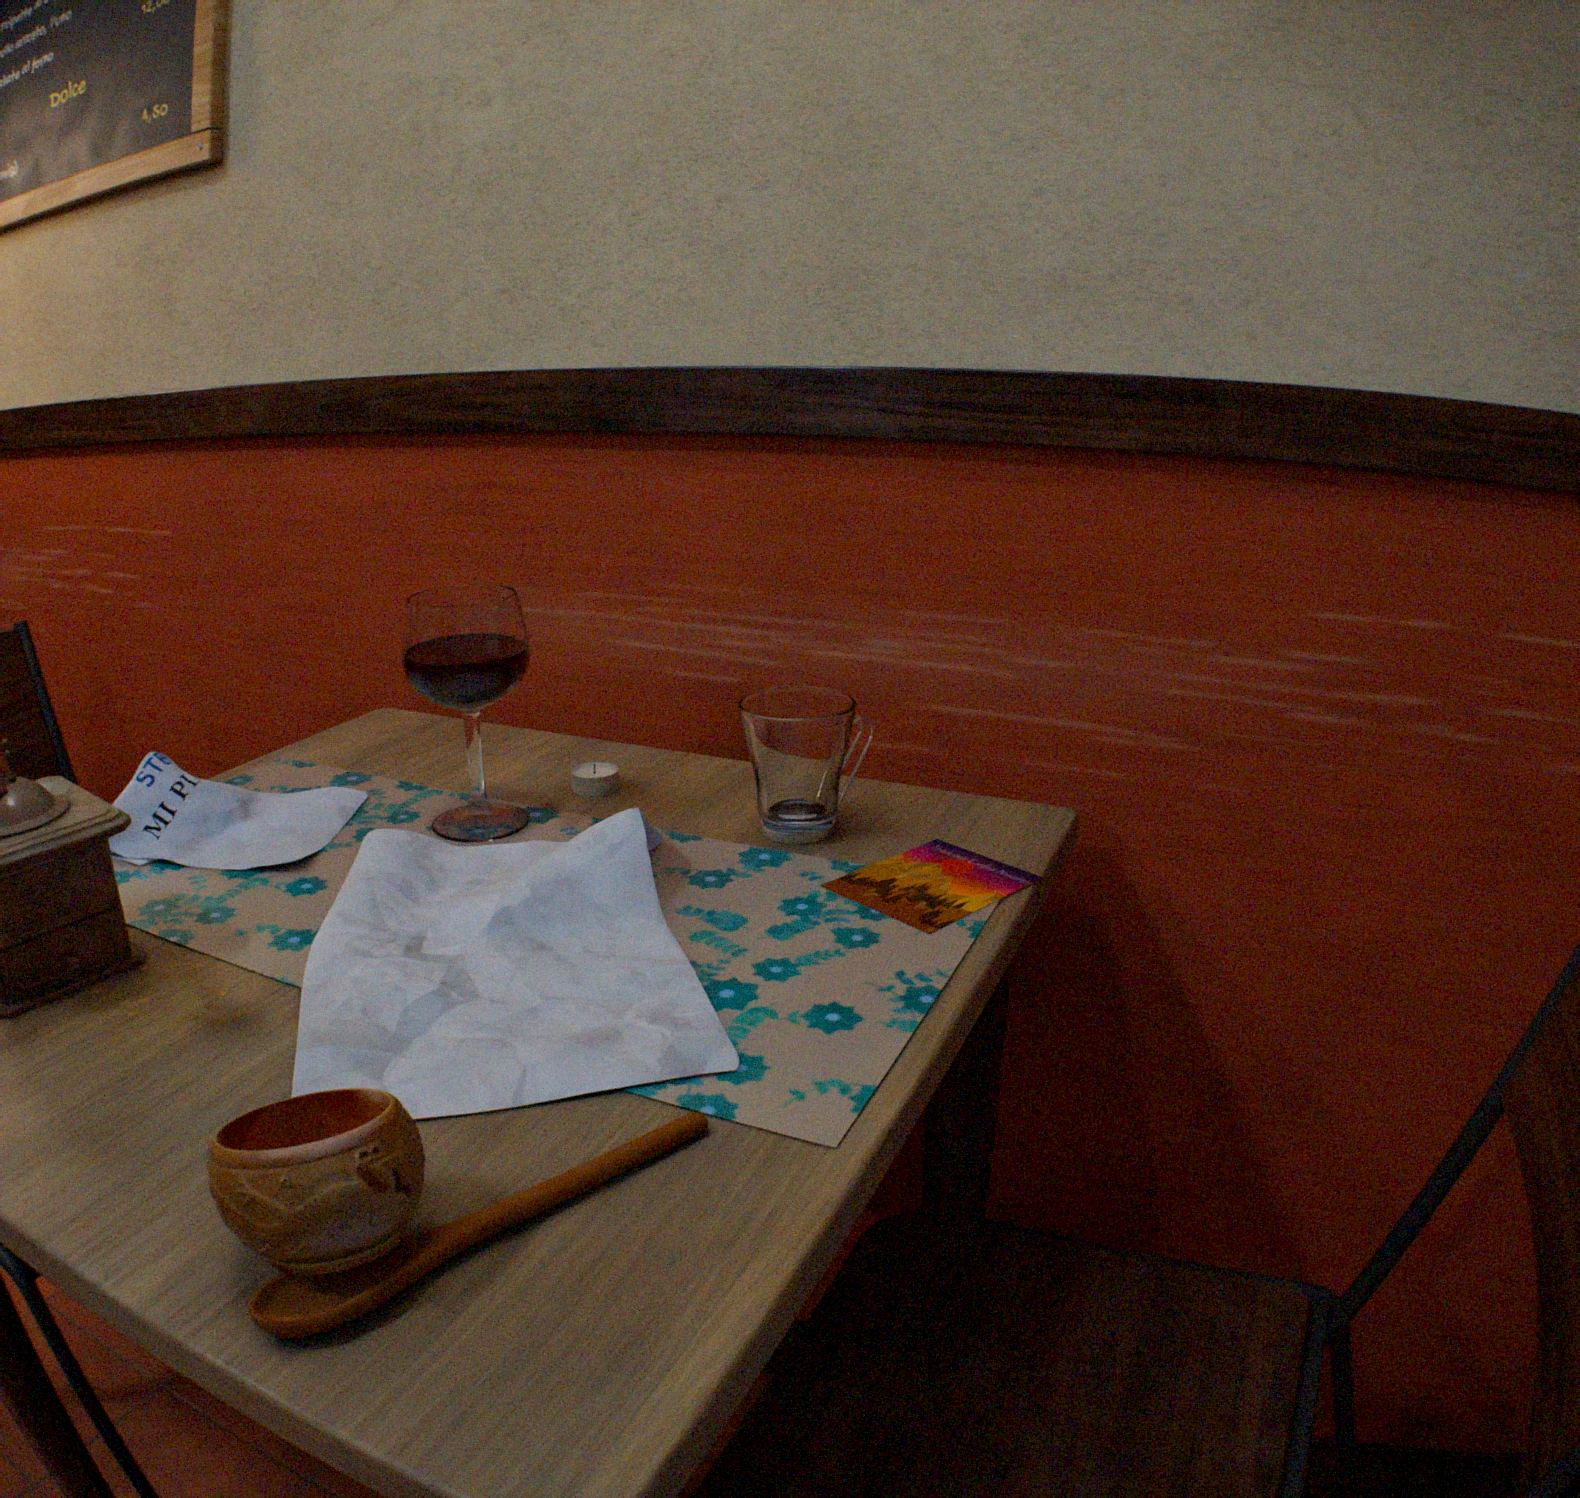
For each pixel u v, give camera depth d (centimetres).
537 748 107.1
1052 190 83.7
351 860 83.2
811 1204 49.6
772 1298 44.2
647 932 73.2
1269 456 81.6
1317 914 90.4
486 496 111.4
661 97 93.6
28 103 124.2
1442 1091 89.5
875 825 90.0
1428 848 85.4
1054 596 92.4
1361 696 84.7
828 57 87.2
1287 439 80.8
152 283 123.0
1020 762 97.3
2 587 151.0
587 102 96.3
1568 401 72.7
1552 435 72.7
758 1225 48.3
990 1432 69.0
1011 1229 90.0
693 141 93.6
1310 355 79.7
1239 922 93.2
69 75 119.8
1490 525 77.5
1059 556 91.4
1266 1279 82.3
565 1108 56.2
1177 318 82.8
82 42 117.7
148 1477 103.8
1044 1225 108.7
